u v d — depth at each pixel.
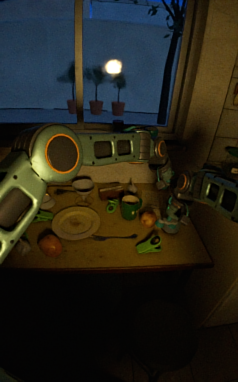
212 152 1.118
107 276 0.989
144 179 1.194
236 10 0.717
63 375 0.959
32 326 0.769
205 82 0.904
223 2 0.698
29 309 0.818
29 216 0.282
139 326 0.804
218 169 0.469
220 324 1.193
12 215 0.273
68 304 0.857
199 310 1.195
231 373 0.994
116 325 1.215
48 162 0.286
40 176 0.287
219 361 1.057
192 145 1.092
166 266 0.733
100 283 0.955
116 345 1.117
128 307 1.318
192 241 0.845
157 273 1.554
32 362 0.990
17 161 0.266
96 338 1.143
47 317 1.138
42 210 0.934
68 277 0.966
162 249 0.798
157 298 1.385
